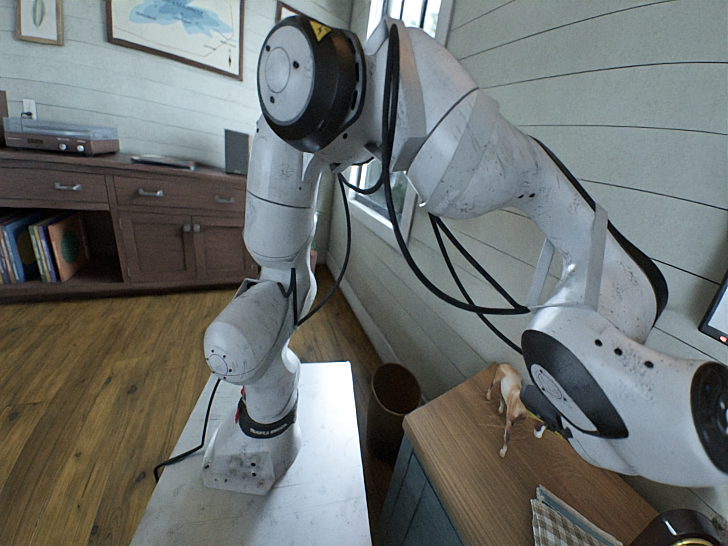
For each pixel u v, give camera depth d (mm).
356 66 192
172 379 1010
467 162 188
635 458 169
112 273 1362
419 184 229
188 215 1401
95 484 621
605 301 201
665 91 404
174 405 915
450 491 388
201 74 1520
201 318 1397
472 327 859
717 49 325
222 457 416
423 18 1210
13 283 1030
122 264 1281
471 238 860
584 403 183
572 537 324
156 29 1304
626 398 162
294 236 320
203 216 1449
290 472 469
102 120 1308
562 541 317
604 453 208
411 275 1199
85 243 1358
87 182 1084
